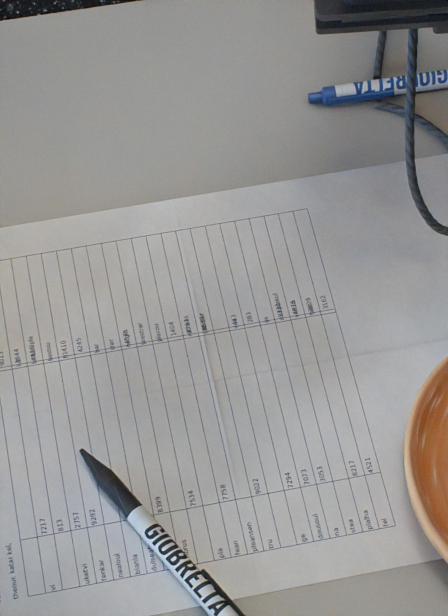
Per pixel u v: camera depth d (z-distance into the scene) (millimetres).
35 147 890
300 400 807
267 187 876
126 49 927
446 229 826
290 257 852
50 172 881
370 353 821
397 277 846
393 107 900
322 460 789
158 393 808
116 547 764
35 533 767
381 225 863
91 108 904
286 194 874
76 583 754
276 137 894
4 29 935
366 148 891
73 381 811
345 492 780
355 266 849
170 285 842
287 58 925
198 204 870
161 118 901
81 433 796
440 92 912
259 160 886
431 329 829
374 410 804
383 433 797
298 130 897
